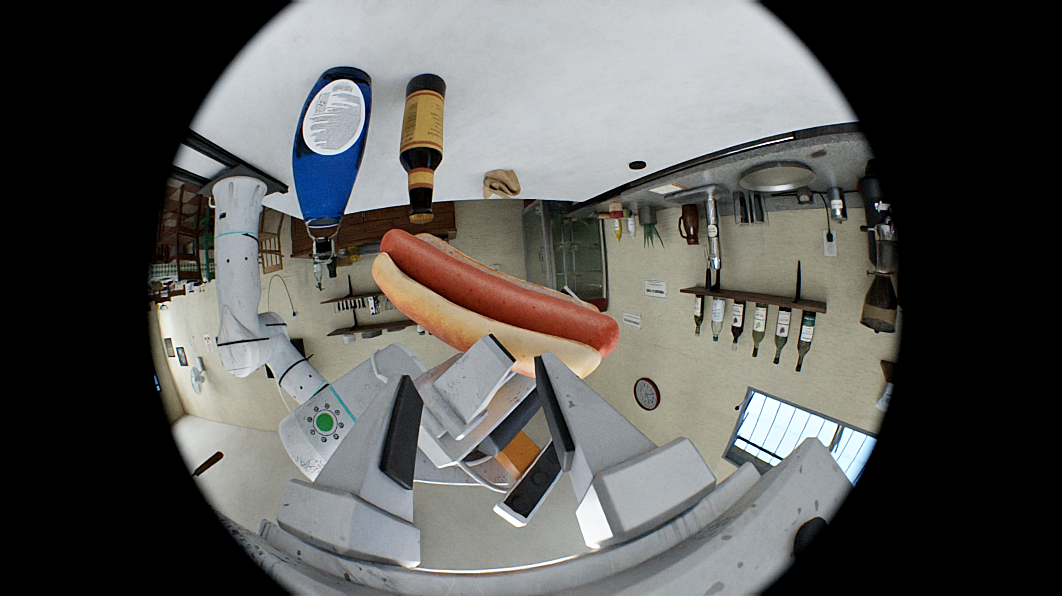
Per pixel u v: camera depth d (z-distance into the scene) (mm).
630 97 284
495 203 2315
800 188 420
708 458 1066
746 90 160
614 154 538
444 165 545
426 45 154
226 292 198
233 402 1273
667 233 1404
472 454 171
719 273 1060
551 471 142
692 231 1062
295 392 337
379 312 1998
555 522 1149
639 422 1834
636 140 445
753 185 566
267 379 1570
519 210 2407
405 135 223
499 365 73
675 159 519
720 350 1085
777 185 490
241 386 1369
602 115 355
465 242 2269
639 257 1715
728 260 990
